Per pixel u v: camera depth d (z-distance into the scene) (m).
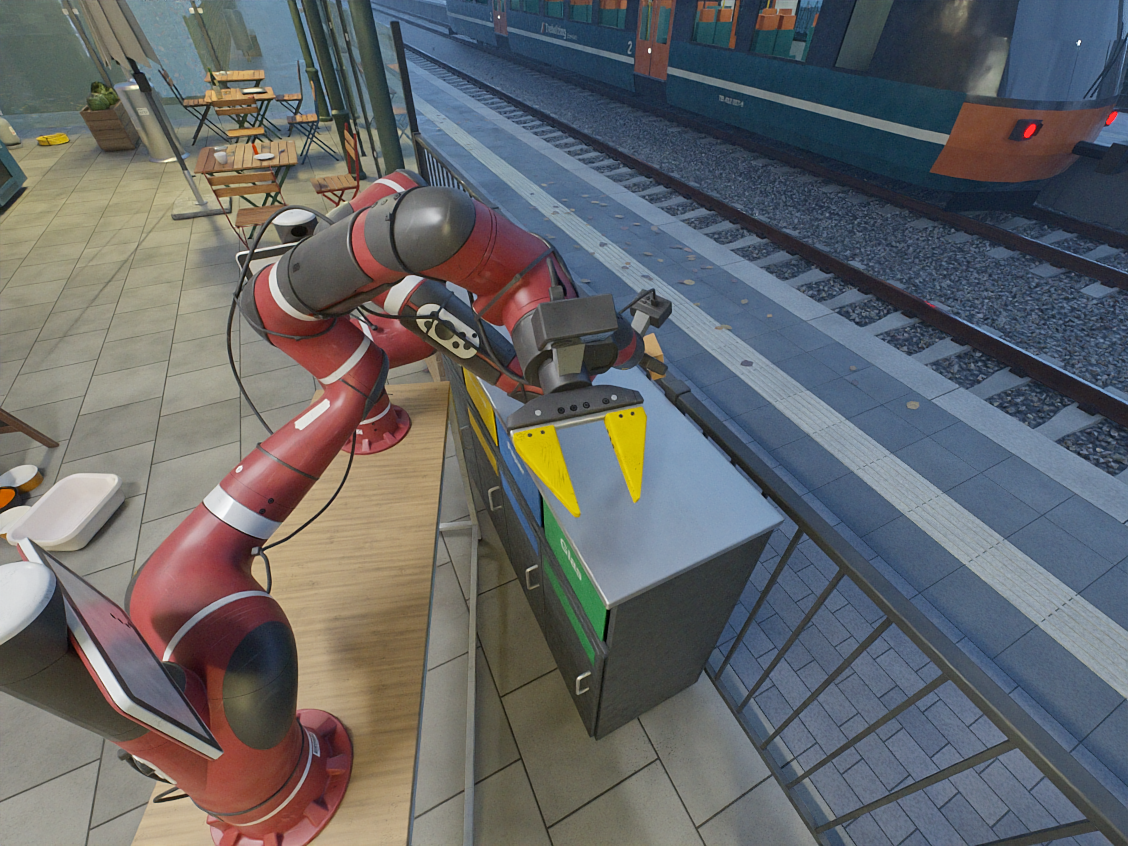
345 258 0.504
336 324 0.742
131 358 3.109
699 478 1.111
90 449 2.529
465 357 0.780
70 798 1.481
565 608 1.285
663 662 1.339
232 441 2.589
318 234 0.549
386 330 1.117
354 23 2.578
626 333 0.796
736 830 1.454
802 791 1.526
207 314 3.510
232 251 4.274
